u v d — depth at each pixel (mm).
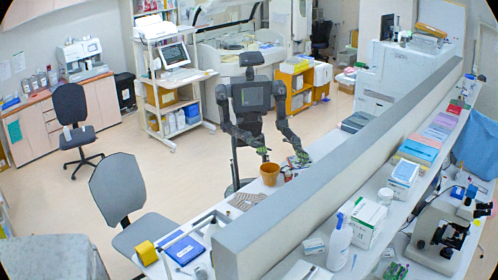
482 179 2233
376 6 5153
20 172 3875
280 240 1079
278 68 5049
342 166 1269
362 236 1125
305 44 6542
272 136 4557
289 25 6165
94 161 4106
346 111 5202
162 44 5454
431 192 2000
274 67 4975
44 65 4350
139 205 2488
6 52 3742
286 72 4731
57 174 3849
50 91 4123
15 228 2932
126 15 4865
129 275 2574
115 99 4825
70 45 4228
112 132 4786
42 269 1381
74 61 4323
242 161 4047
